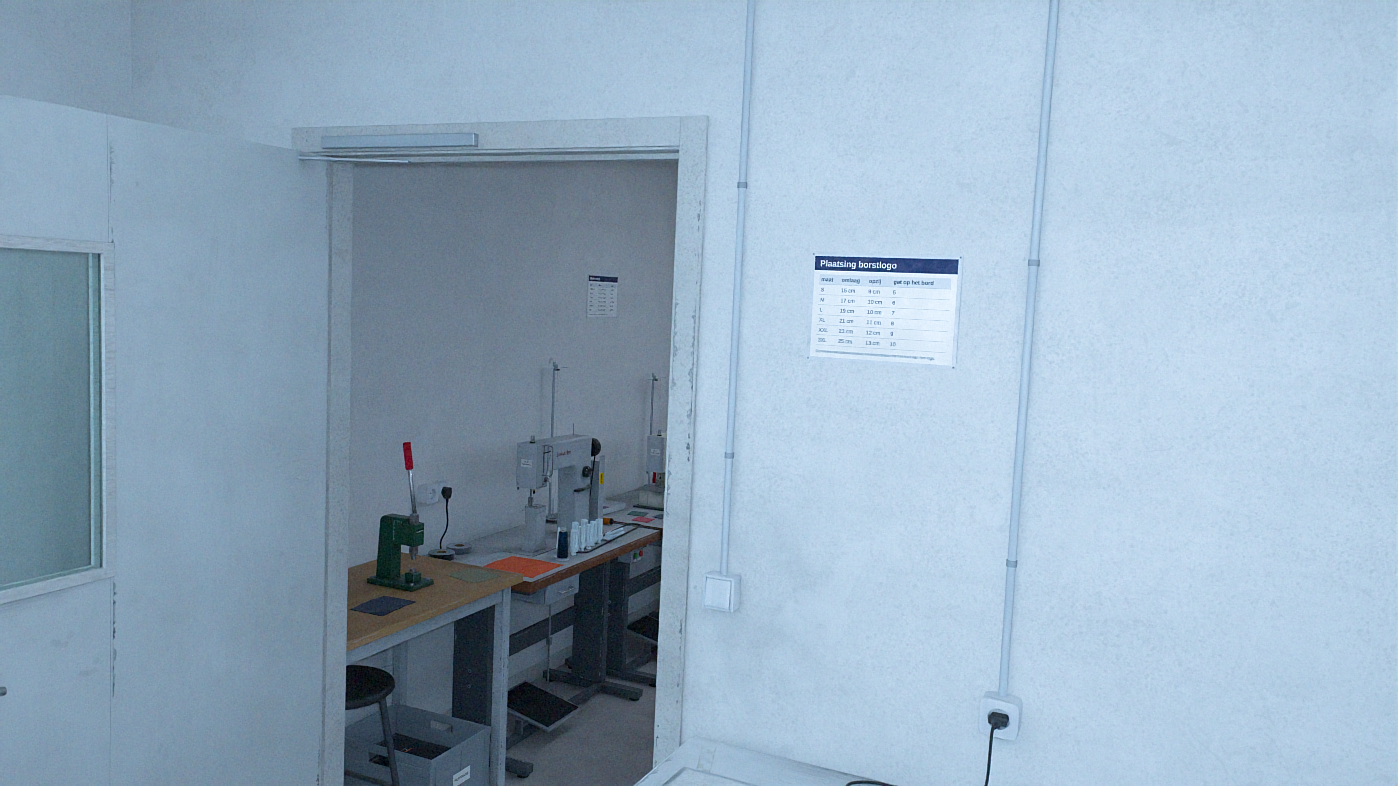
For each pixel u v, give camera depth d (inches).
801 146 81.91
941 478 78.96
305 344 101.13
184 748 92.51
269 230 96.19
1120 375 73.24
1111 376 73.49
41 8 103.92
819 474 83.03
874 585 81.71
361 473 148.36
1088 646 75.32
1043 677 76.78
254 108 105.79
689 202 85.62
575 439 173.60
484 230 169.23
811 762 84.92
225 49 106.89
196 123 109.30
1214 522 71.38
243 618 97.09
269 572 99.41
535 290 183.56
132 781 88.17
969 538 78.37
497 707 146.94
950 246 77.57
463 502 169.93
